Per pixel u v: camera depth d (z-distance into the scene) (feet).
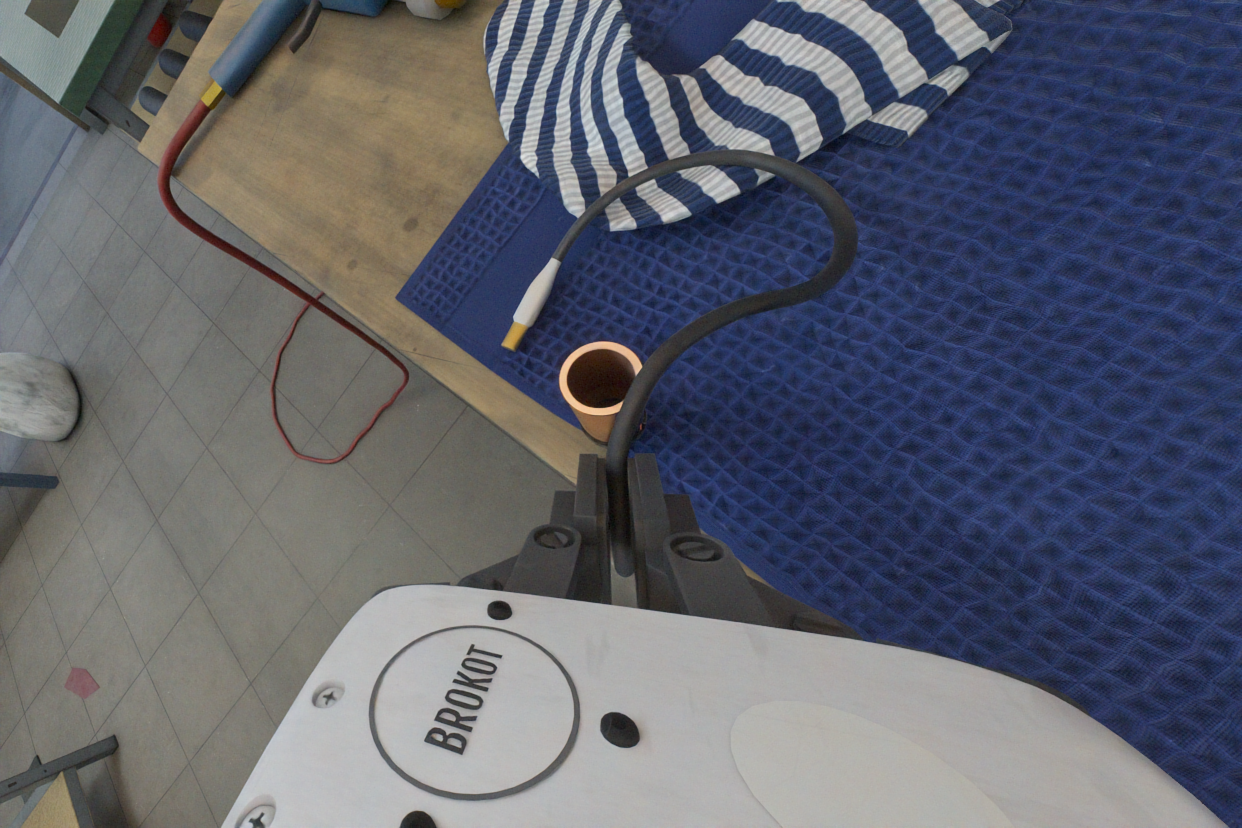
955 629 0.507
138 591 5.330
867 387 0.582
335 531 4.197
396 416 4.130
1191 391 0.464
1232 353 0.457
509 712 0.200
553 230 0.827
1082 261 0.516
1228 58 0.495
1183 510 0.452
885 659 0.201
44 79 2.849
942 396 0.548
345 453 4.274
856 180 0.630
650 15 0.820
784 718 0.178
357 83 1.172
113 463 6.078
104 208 7.658
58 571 6.188
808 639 0.217
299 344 4.885
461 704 0.208
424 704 0.214
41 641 6.054
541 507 3.379
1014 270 0.540
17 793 4.204
